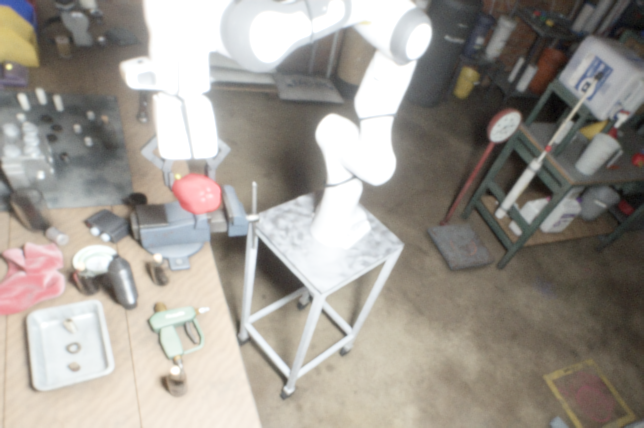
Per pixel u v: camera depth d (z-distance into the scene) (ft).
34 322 2.930
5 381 2.744
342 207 4.134
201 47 2.144
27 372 2.812
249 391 3.166
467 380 7.408
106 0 6.105
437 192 10.632
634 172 8.391
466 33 11.666
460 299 8.569
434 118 12.991
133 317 3.256
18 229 3.428
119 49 5.352
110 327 3.157
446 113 13.428
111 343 3.087
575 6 13.925
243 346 6.582
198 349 3.203
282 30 2.077
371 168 3.612
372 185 10.037
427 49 11.924
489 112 14.395
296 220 4.597
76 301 3.203
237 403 3.086
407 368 7.203
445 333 7.913
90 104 4.558
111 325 3.169
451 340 7.852
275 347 6.730
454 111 13.678
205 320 3.415
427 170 11.112
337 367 6.831
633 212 11.110
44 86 4.541
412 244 9.168
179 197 2.503
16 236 3.386
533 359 8.149
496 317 8.552
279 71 12.030
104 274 3.405
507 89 14.192
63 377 2.848
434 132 12.458
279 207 4.644
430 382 7.164
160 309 3.256
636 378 8.639
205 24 2.119
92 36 5.355
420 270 8.748
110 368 2.854
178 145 2.386
